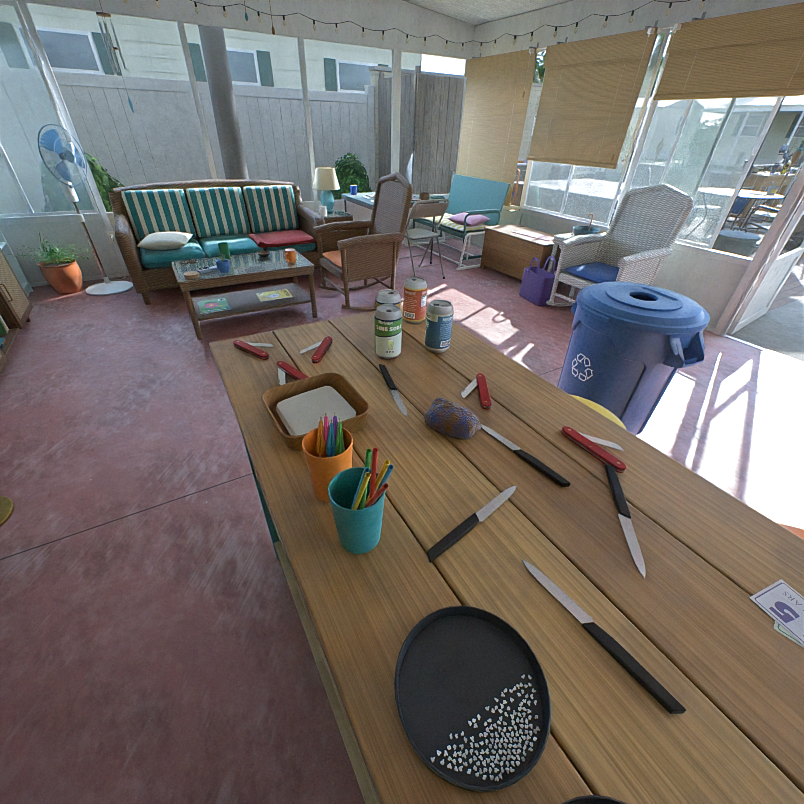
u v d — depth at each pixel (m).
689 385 2.639
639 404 1.958
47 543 1.531
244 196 3.994
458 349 1.005
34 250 3.604
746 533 0.560
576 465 0.666
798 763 0.355
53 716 1.091
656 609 0.467
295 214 4.255
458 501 0.594
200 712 1.107
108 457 1.929
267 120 5.489
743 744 0.365
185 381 2.509
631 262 2.897
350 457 0.555
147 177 5.156
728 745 0.364
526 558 0.518
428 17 4.324
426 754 0.351
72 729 1.069
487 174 4.927
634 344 1.755
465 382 0.874
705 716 0.382
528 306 3.752
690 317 1.703
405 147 5.725
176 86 4.842
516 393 0.843
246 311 3.081
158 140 5.023
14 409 2.222
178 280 2.740
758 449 2.114
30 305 3.139
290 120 5.625
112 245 3.976
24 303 3.025
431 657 0.415
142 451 1.970
